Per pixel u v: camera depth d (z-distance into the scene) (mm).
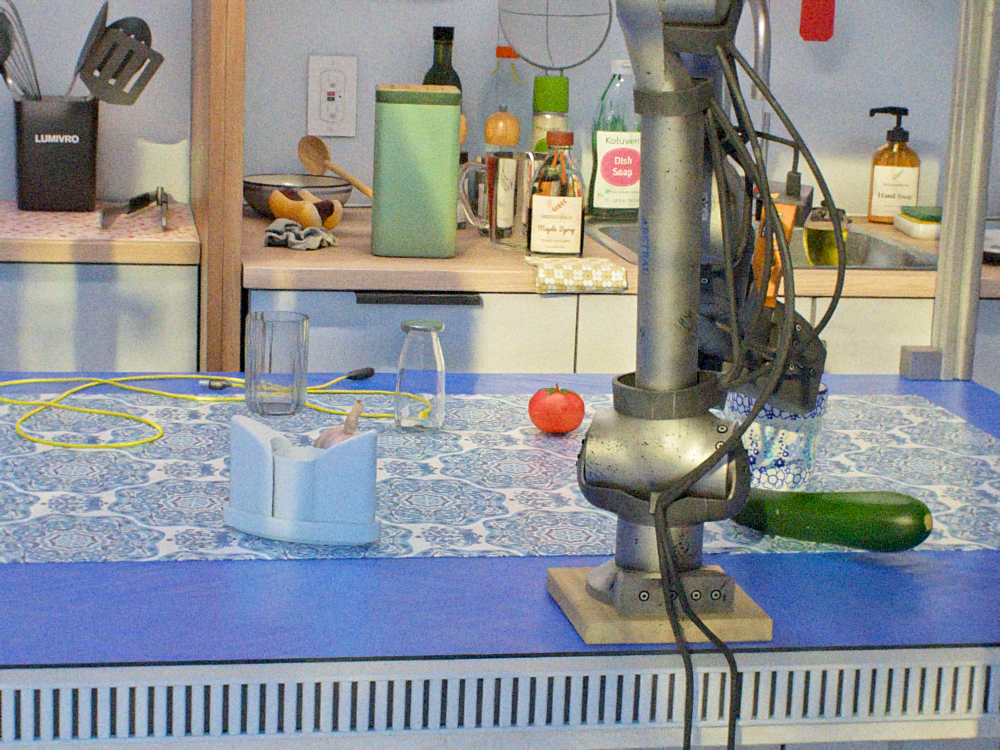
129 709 1457
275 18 3083
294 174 3098
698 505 1576
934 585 1738
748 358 1813
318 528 1769
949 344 2582
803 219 1840
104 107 3067
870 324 2715
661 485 1581
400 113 2638
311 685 1474
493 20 3138
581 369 2662
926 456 2187
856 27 3234
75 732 1453
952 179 2567
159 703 1457
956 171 2546
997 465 2160
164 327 2752
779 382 1838
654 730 1572
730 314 1568
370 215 3074
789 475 2006
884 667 1551
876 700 1557
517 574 1721
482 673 1495
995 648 1594
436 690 1492
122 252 2710
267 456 1777
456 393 2402
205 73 2636
